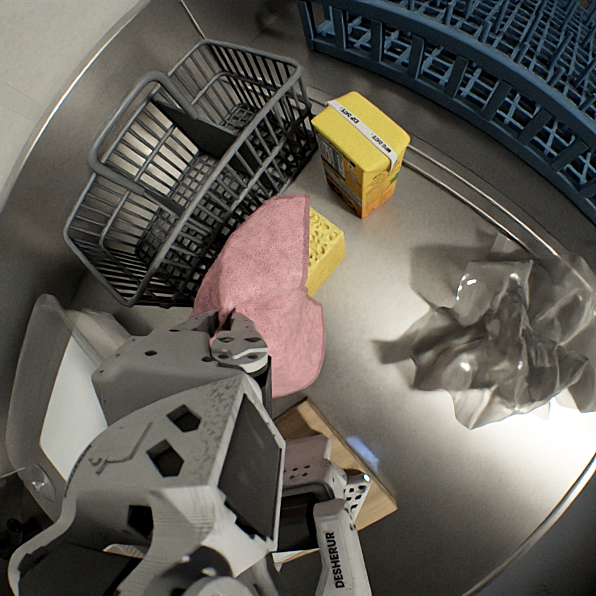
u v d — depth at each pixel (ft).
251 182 0.738
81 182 0.816
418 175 0.866
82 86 0.587
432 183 0.858
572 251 0.761
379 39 0.719
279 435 0.285
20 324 0.846
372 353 0.867
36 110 0.546
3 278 0.693
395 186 0.877
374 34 0.708
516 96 0.767
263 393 0.318
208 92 1.014
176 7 0.622
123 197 0.810
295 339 0.691
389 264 0.871
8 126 0.494
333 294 0.894
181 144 0.882
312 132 0.898
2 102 0.425
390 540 0.816
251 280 0.575
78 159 0.749
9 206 0.600
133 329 1.009
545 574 2.867
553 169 0.719
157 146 0.801
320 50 0.925
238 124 0.979
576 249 0.757
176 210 0.770
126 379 0.286
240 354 0.320
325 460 0.569
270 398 0.375
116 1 0.492
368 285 0.878
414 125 0.873
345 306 0.887
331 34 0.895
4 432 0.914
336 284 0.894
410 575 0.788
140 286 0.606
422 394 0.835
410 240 0.863
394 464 0.836
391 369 0.855
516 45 0.762
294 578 0.861
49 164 0.659
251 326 0.505
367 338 0.872
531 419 0.763
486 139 0.828
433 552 0.783
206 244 0.739
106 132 0.456
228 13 0.793
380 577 0.808
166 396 0.291
